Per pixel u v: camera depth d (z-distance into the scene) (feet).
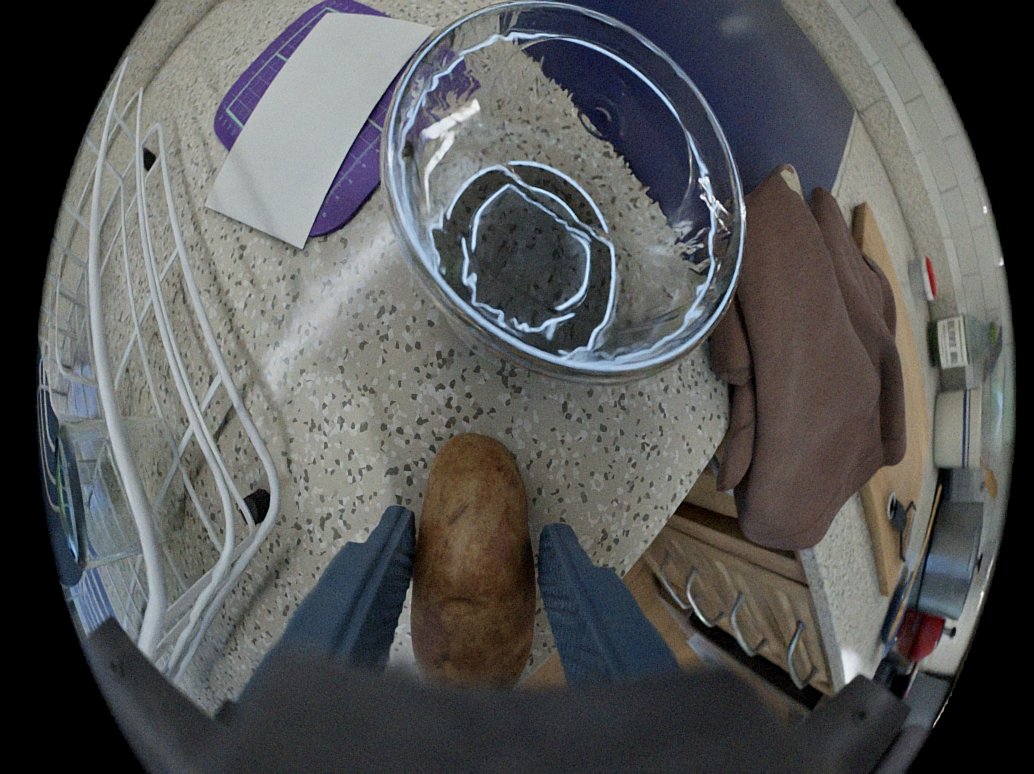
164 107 0.427
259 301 0.527
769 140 0.757
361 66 0.550
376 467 0.561
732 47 0.768
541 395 0.614
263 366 0.527
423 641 0.406
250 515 0.445
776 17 0.901
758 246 0.539
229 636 0.476
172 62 0.407
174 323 0.477
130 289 0.378
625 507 0.634
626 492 0.635
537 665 0.596
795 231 0.513
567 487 0.616
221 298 0.508
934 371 1.135
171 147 0.454
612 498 0.630
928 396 1.067
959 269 0.716
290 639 0.178
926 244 0.978
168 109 0.434
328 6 0.539
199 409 0.433
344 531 0.546
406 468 0.570
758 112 0.759
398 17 0.585
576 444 0.622
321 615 0.214
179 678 0.357
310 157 0.531
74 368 0.332
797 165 0.781
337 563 0.291
